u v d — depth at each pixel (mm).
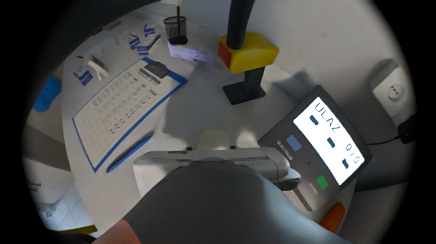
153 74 325
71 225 582
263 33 277
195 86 320
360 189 293
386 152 168
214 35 370
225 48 185
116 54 381
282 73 307
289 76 297
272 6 206
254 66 203
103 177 196
